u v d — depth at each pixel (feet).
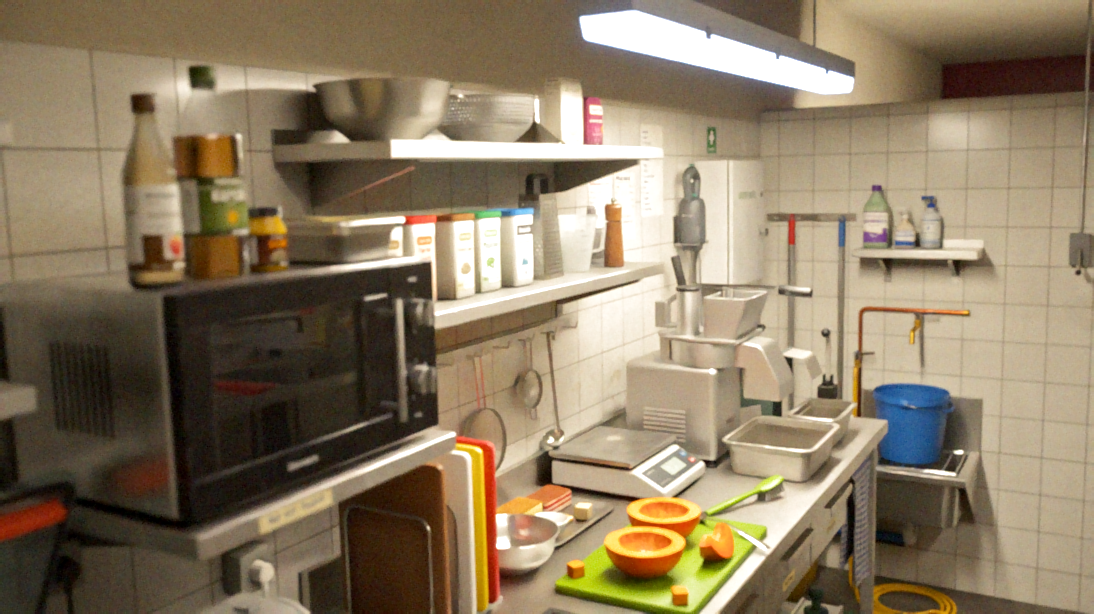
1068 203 11.874
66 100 4.655
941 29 20.163
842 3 16.659
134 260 3.873
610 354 9.855
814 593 10.230
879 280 13.120
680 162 11.225
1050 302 12.105
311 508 4.259
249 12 5.605
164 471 3.819
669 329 9.453
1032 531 12.530
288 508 4.139
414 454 4.883
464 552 5.931
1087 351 11.963
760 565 6.829
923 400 11.915
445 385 7.419
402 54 6.812
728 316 8.851
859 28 18.546
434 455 5.030
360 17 6.421
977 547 12.897
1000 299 12.390
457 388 7.558
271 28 5.755
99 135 4.813
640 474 8.137
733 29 6.602
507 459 8.235
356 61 6.406
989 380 12.572
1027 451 12.445
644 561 6.256
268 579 5.589
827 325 13.551
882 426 10.386
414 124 5.718
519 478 8.242
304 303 4.237
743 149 13.094
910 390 12.800
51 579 4.190
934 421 12.004
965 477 11.675
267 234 4.388
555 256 7.709
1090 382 11.988
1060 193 11.904
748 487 8.493
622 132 9.881
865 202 13.090
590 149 7.348
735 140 12.805
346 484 4.453
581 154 7.228
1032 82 26.157
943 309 12.752
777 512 7.857
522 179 8.256
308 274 4.329
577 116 7.941
